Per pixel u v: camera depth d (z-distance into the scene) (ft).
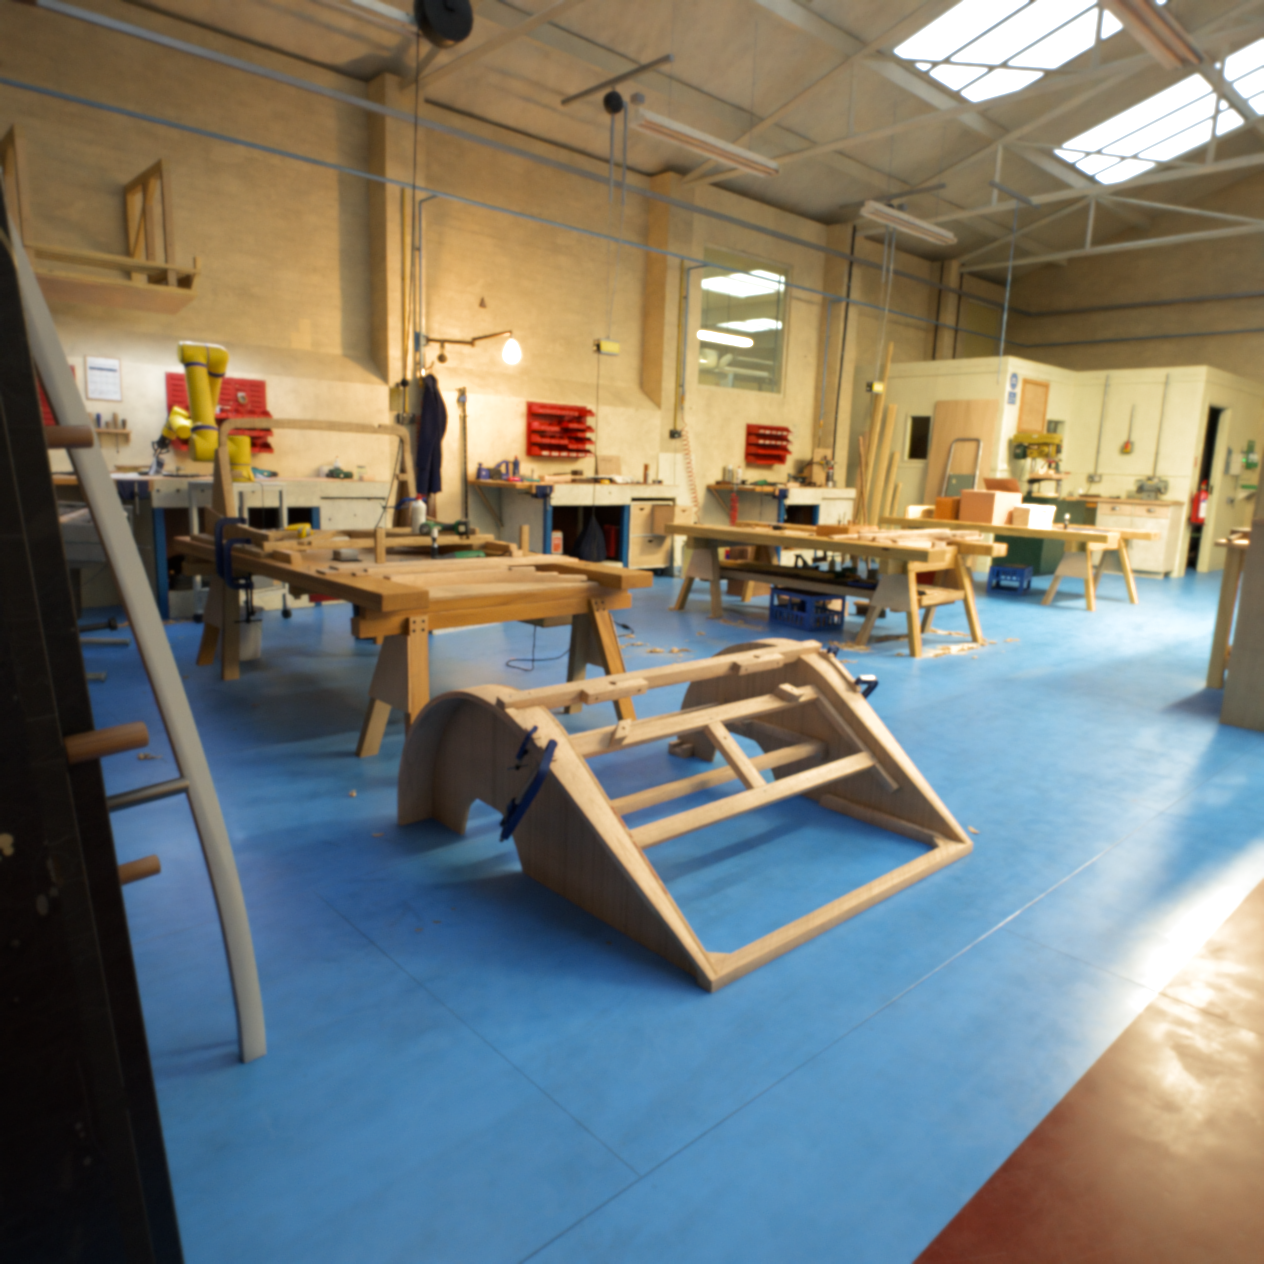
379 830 8.722
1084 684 15.989
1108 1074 5.524
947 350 41.207
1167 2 25.935
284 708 12.731
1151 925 7.397
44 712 2.627
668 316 30.503
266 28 21.213
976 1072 5.499
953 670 16.749
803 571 20.951
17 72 18.507
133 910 7.058
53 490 2.673
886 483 36.662
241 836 8.476
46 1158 2.822
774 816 9.425
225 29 21.035
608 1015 5.935
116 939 2.992
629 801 7.802
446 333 26.047
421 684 10.115
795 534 20.006
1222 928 7.389
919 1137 4.944
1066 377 36.034
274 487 18.738
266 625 18.701
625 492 27.169
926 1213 4.438
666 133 21.310
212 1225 4.224
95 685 13.587
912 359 41.131
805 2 23.382
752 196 33.107
